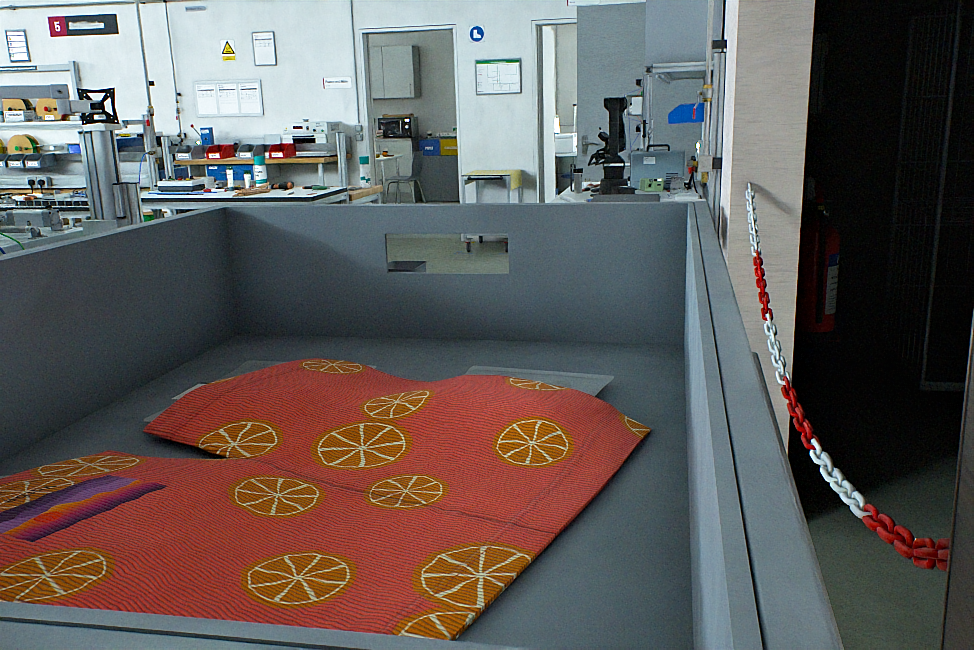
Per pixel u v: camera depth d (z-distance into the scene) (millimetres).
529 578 360
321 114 9191
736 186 2672
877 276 4552
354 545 383
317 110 9189
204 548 369
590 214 680
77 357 562
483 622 330
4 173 6056
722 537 161
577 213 682
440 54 12936
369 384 579
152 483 425
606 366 641
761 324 2756
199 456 498
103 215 3412
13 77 9817
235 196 5015
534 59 8611
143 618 141
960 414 3892
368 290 733
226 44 9216
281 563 369
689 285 521
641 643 315
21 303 513
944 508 3032
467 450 474
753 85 2594
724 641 149
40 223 3488
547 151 9264
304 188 5328
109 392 594
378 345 717
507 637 321
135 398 603
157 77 9467
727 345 284
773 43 2556
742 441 205
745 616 137
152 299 640
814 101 3235
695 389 348
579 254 690
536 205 687
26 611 145
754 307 2748
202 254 706
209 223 716
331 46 8995
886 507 3049
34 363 525
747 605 139
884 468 3361
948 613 482
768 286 2724
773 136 2616
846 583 2588
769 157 2633
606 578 358
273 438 495
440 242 9186
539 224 690
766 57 2568
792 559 153
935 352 4223
